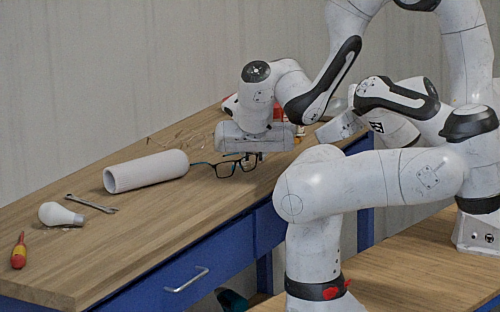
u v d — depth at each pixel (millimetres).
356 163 2437
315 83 2988
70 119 3228
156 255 2771
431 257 2982
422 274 2892
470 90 2878
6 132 3020
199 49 3704
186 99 3681
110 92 3359
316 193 2407
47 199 3074
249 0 3908
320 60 4371
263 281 4085
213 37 3760
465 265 2930
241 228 3136
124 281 2678
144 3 3435
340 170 2432
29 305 2676
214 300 3975
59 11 3128
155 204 3017
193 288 2980
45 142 3153
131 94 3443
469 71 2892
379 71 4801
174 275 2901
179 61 3622
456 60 2908
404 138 2810
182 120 3654
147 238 2817
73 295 2542
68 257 2728
